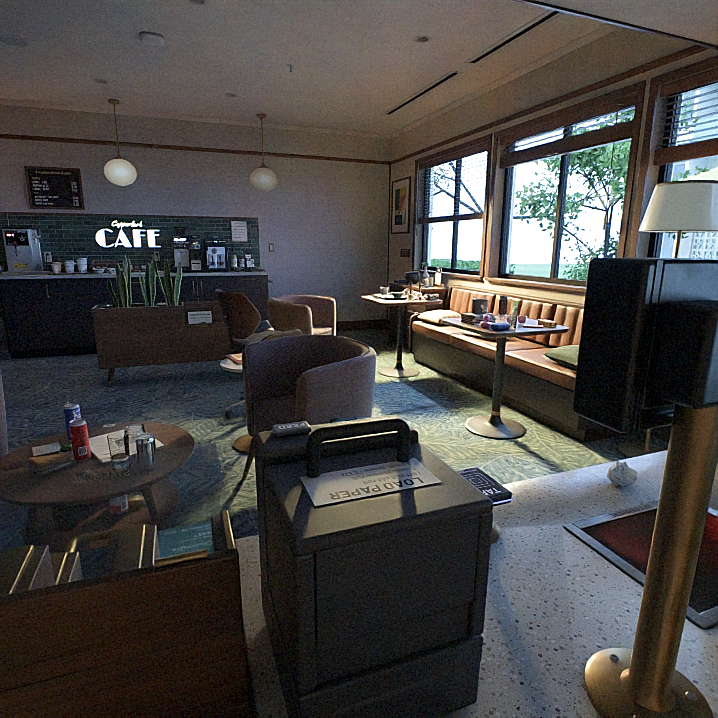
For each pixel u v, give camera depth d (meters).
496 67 4.049
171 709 0.322
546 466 2.720
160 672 0.313
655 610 0.319
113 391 4.038
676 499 0.300
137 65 4.052
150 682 0.312
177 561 0.299
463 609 0.318
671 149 2.943
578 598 0.447
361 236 6.788
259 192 6.164
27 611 0.274
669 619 0.315
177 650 0.314
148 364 4.230
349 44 3.612
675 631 0.316
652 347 0.291
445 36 3.457
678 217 2.427
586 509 0.600
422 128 5.786
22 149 5.178
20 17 3.176
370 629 0.287
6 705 0.281
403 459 0.352
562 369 3.133
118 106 5.269
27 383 4.246
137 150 5.572
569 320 3.599
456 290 5.088
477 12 3.093
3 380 4.332
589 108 3.479
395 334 5.976
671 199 2.454
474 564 0.307
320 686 0.288
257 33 3.430
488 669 0.371
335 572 0.269
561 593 0.454
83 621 0.287
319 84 4.525
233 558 0.314
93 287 5.195
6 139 5.108
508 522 0.571
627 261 0.287
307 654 0.275
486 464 2.741
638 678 0.335
